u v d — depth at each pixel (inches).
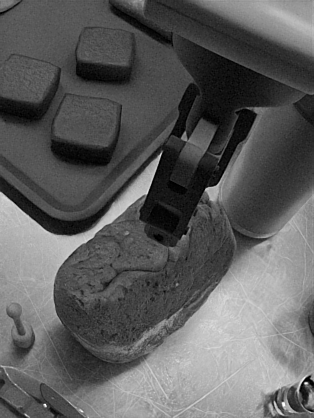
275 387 18.61
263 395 18.41
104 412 17.32
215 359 18.77
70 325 16.23
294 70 5.78
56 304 16.29
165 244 12.12
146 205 10.11
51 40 23.81
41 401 17.11
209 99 9.20
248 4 5.58
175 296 16.74
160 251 15.70
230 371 18.65
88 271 15.40
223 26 5.70
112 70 22.44
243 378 18.60
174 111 22.77
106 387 17.72
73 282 15.17
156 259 15.53
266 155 16.52
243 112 10.21
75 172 20.96
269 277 20.52
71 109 20.85
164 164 9.13
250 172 17.82
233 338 19.22
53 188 20.49
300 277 20.73
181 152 8.89
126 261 15.51
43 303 18.66
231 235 17.84
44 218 20.08
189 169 8.97
